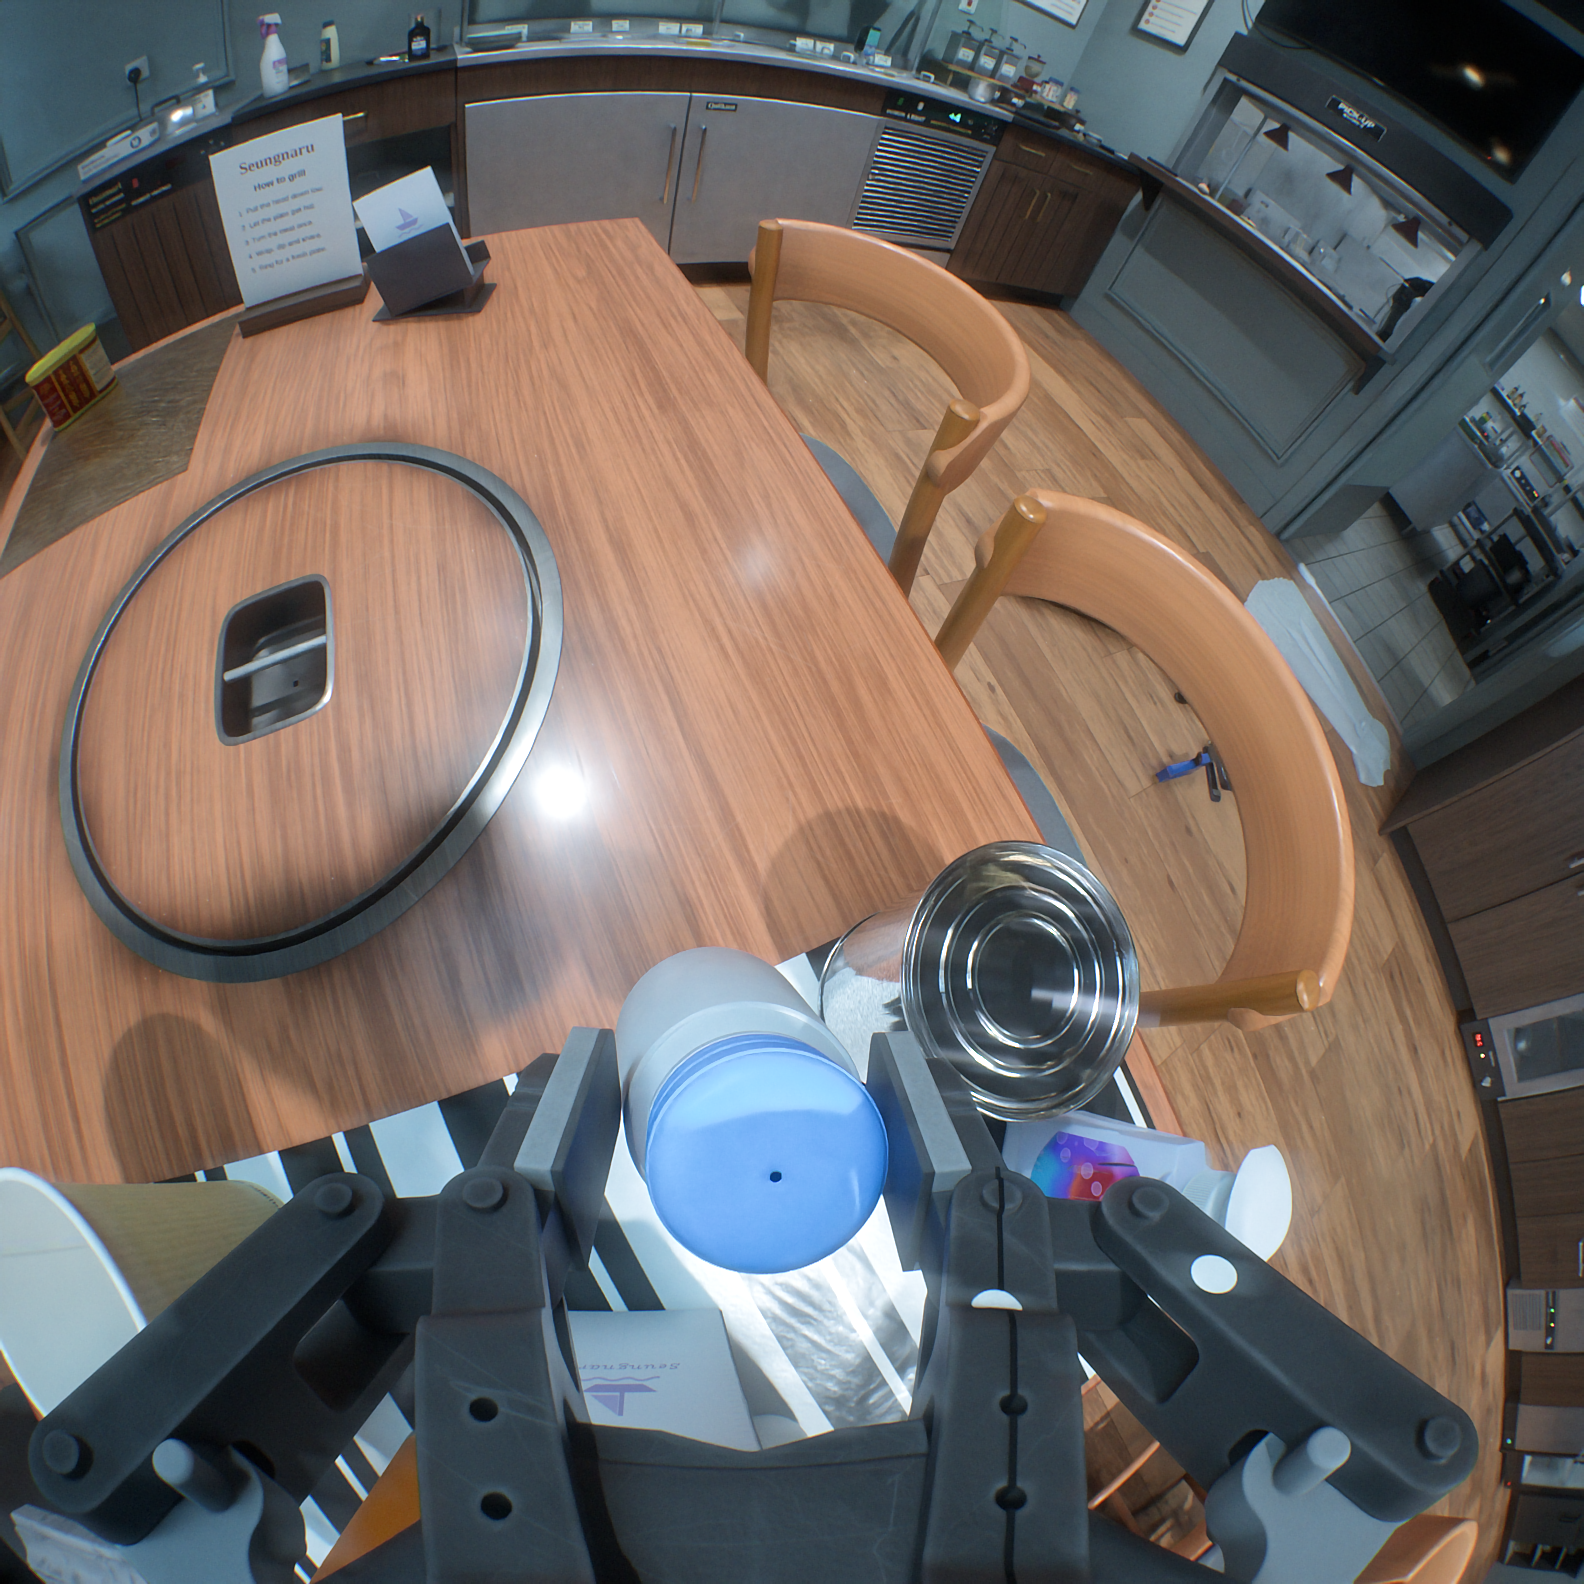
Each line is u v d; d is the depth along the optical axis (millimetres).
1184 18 1153
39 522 265
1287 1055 1186
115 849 225
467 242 535
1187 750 1474
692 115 1232
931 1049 195
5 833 190
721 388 484
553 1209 64
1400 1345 868
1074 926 226
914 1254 73
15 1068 144
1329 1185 1064
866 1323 240
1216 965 1236
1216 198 1890
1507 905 1172
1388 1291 949
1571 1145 851
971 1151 79
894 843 351
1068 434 1979
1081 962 221
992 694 1374
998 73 1628
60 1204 66
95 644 258
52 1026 169
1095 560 514
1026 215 1929
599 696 344
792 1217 79
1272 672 464
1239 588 1886
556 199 1320
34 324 704
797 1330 232
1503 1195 1123
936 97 1365
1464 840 1303
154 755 253
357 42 786
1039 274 2301
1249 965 429
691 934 305
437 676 325
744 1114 82
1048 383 2129
